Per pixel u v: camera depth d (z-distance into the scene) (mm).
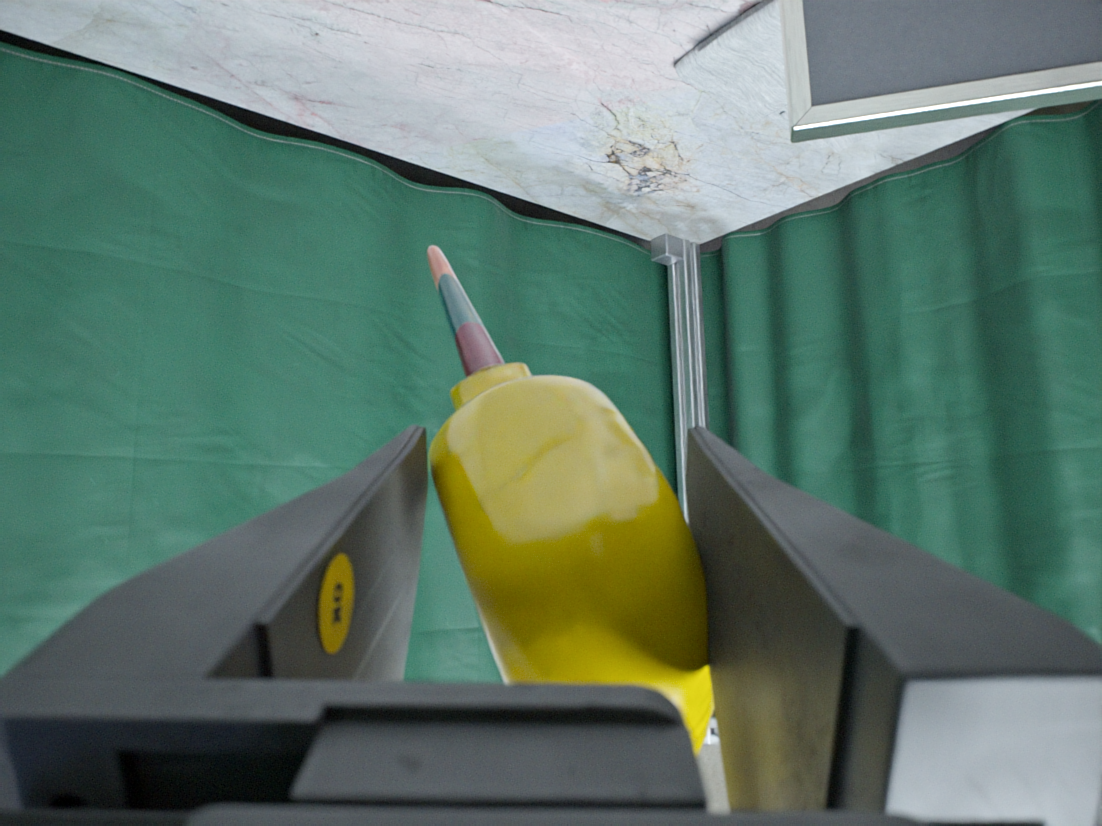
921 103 296
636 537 115
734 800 107
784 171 732
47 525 495
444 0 489
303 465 615
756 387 849
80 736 57
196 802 61
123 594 75
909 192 731
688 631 118
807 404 798
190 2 485
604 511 116
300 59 546
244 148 628
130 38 518
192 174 586
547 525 115
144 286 549
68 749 57
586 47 539
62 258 520
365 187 684
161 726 56
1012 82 288
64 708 57
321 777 52
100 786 58
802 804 81
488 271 757
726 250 883
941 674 62
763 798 94
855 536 88
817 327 803
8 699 58
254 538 88
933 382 700
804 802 81
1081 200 621
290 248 637
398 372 690
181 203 577
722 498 112
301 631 79
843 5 312
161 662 63
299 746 57
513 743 56
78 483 507
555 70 566
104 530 512
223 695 59
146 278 551
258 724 56
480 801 51
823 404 790
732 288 872
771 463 831
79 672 62
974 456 669
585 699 58
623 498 118
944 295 700
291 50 536
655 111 623
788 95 313
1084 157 624
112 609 72
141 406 538
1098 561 579
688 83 585
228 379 588
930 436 696
